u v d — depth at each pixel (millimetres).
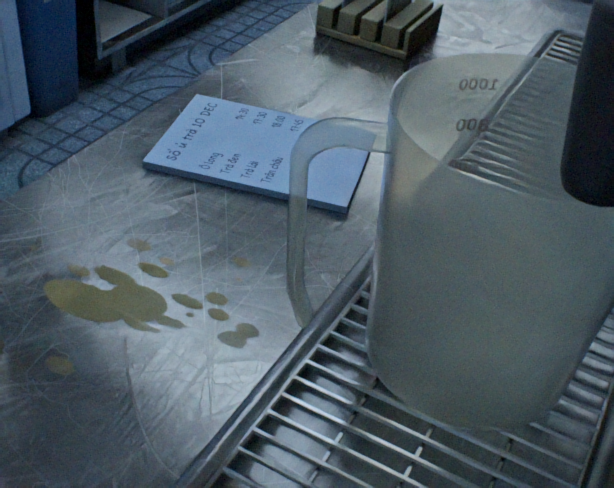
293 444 374
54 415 381
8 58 1921
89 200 513
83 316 432
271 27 2751
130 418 383
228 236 497
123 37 2325
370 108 640
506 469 375
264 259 484
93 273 460
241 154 559
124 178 535
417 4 744
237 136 577
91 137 2115
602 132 180
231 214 515
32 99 2125
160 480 359
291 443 375
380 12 721
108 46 2272
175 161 545
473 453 380
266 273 474
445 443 383
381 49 717
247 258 483
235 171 542
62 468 359
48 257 467
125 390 396
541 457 382
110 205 511
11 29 1895
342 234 510
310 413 390
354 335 434
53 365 404
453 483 366
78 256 470
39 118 2163
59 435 372
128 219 501
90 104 2244
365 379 410
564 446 388
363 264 451
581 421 378
